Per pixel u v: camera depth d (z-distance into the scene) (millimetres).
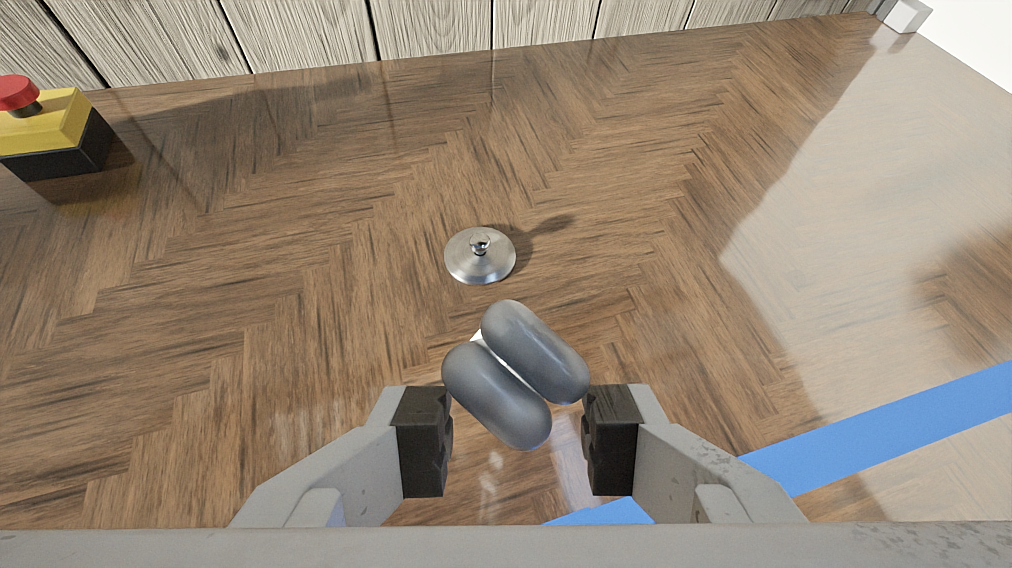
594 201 464
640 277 412
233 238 408
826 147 541
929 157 542
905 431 343
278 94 533
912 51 693
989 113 606
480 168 482
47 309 357
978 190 513
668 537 50
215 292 375
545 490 304
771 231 455
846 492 315
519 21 720
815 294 413
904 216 480
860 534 50
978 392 366
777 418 343
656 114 557
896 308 410
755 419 341
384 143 495
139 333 350
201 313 363
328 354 350
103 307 361
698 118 558
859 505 311
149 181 441
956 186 514
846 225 467
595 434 86
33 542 50
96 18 555
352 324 366
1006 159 550
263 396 328
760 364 368
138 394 323
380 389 337
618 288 403
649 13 779
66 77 595
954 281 432
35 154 411
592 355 364
